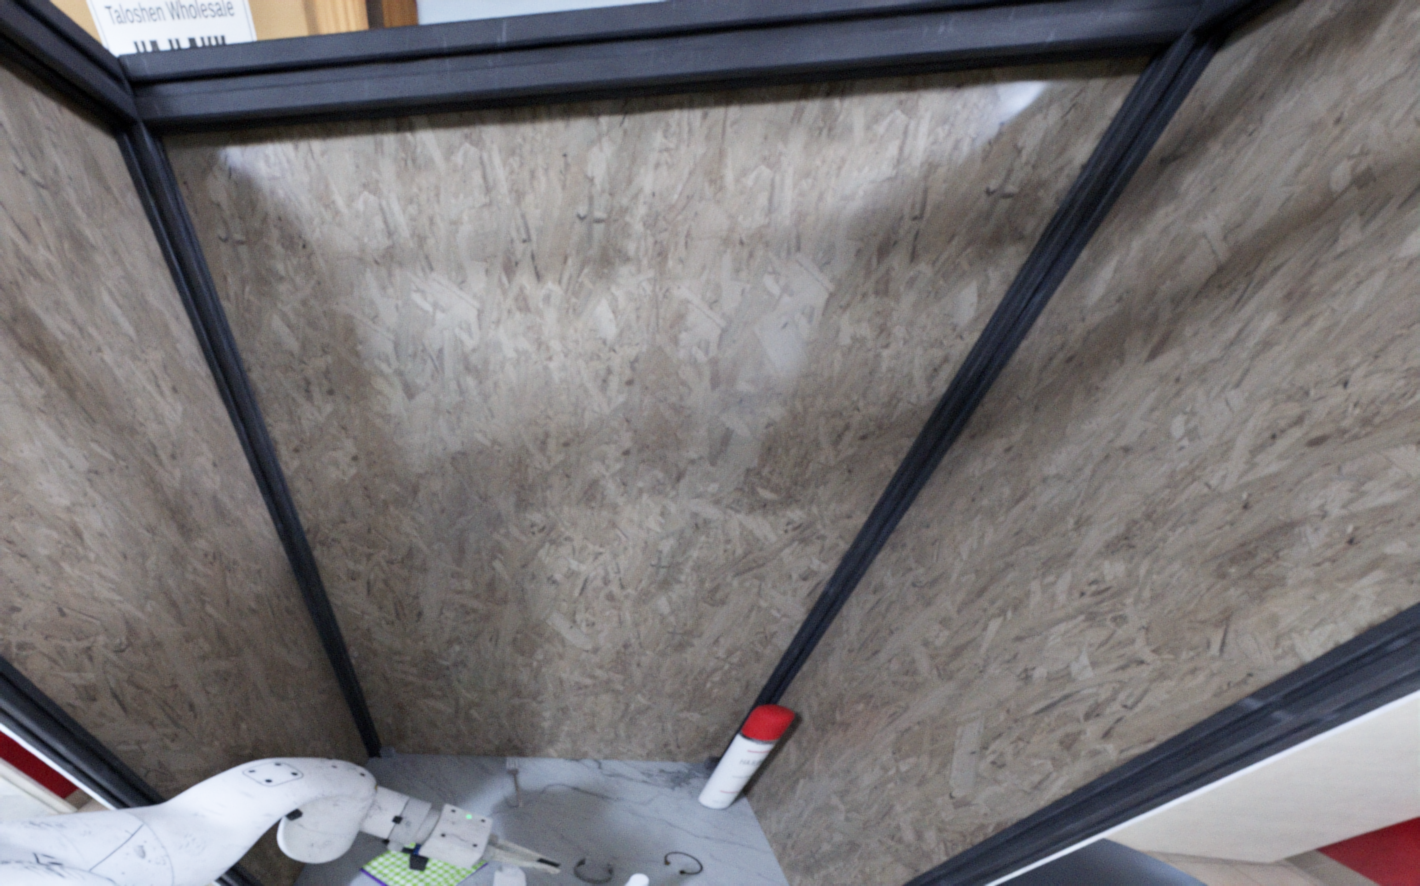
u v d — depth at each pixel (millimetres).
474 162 376
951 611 471
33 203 316
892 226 386
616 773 967
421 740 999
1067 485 373
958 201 373
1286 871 1668
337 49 327
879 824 545
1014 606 408
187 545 473
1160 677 307
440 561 660
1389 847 1509
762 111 347
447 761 1015
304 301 450
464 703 895
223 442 510
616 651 766
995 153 354
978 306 420
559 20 313
